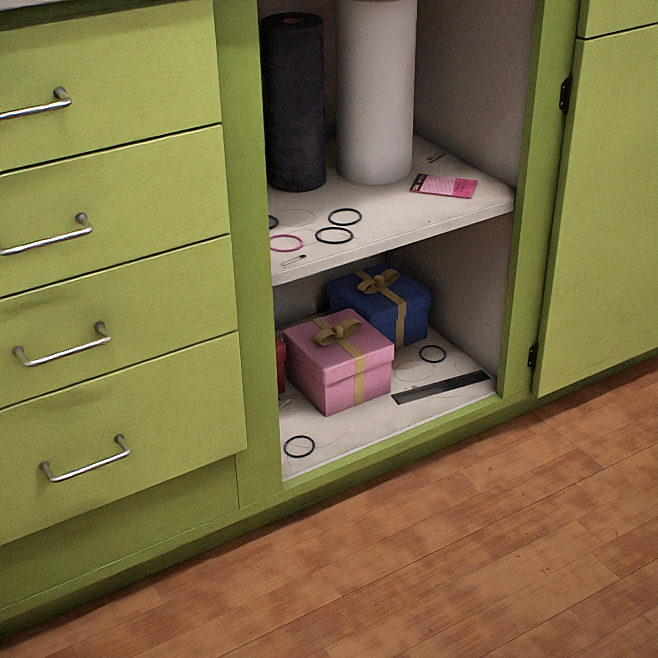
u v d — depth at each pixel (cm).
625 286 165.3
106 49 98.7
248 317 127.6
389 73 142.7
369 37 139.6
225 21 106.3
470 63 150.6
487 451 170.5
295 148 146.2
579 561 148.9
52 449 118.5
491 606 141.9
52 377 113.7
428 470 166.6
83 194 104.9
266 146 164.7
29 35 94.1
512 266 152.0
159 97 104.2
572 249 153.1
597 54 135.8
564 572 147.1
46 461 118.7
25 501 120.1
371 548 151.7
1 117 92.6
